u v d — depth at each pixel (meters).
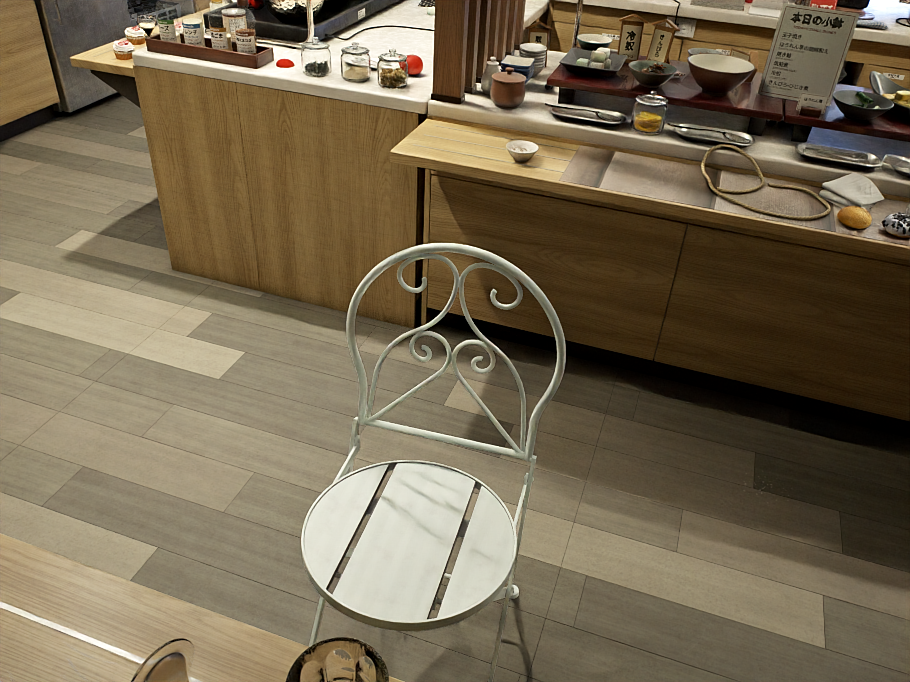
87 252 2.967
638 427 2.299
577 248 2.276
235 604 1.742
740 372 2.321
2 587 0.834
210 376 2.395
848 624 1.777
